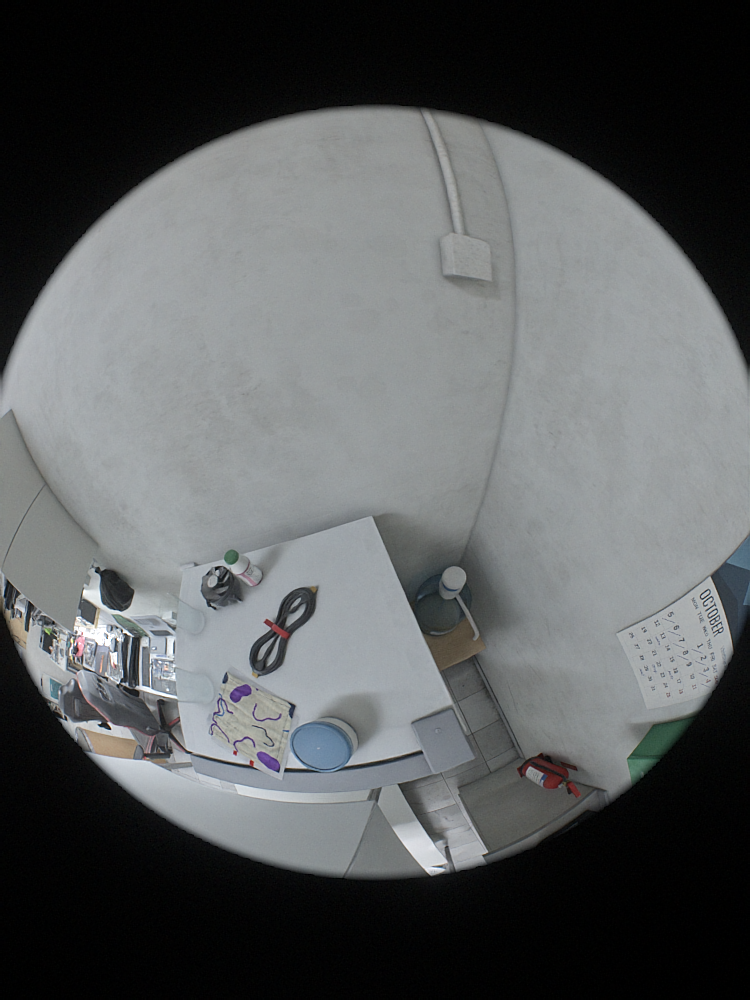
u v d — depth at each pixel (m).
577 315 0.211
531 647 0.604
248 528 0.535
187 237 0.091
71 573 0.190
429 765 0.154
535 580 0.573
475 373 0.439
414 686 0.272
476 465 0.650
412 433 0.504
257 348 0.288
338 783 0.137
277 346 0.299
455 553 1.039
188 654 0.298
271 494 0.492
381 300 0.292
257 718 0.221
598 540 0.330
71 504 0.229
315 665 0.310
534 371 0.386
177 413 0.296
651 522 0.192
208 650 0.314
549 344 0.311
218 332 0.242
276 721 0.222
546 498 0.479
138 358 0.193
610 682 0.213
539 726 0.465
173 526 0.442
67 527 0.215
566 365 0.297
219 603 0.366
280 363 0.320
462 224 0.179
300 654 0.325
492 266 0.261
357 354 0.352
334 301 0.275
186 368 0.255
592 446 0.308
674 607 0.107
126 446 0.272
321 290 0.256
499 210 0.147
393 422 0.470
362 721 0.232
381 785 0.134
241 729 0.196
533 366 0.382
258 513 0.515
